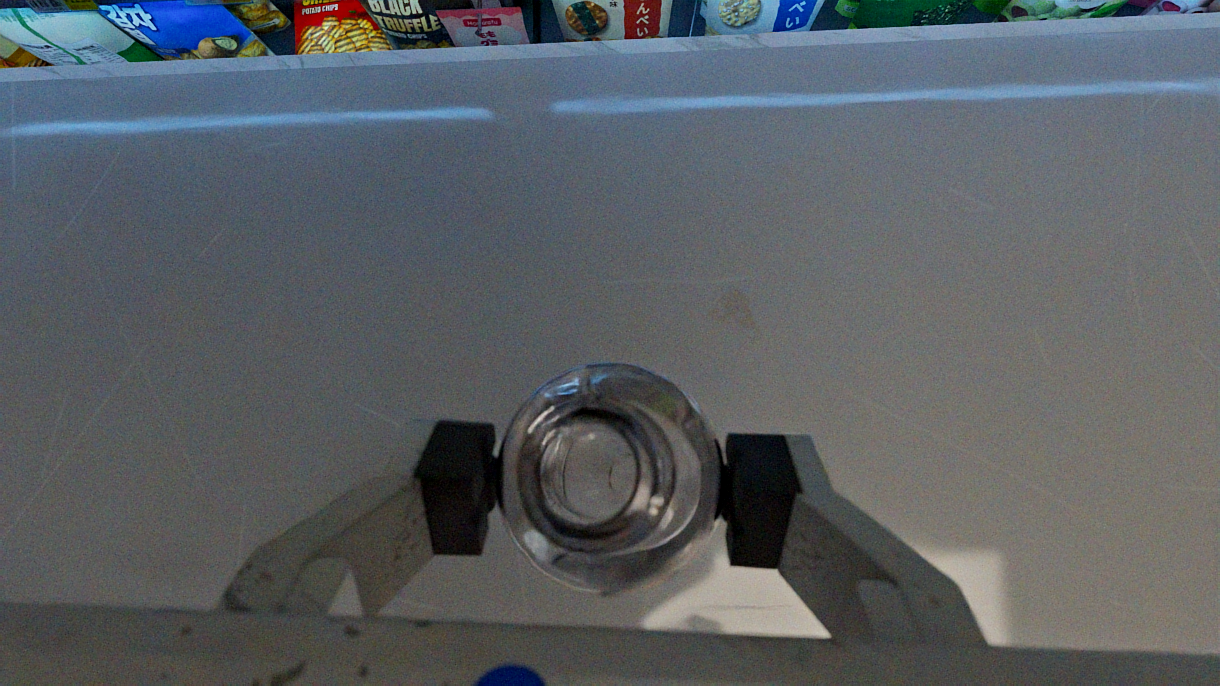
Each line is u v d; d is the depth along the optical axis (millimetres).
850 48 440
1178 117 424
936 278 423
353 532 88
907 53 438
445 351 435
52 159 463
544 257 438
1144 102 427
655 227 436
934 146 431
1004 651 65
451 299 438
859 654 64
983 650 65
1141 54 430
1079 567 401
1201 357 409
